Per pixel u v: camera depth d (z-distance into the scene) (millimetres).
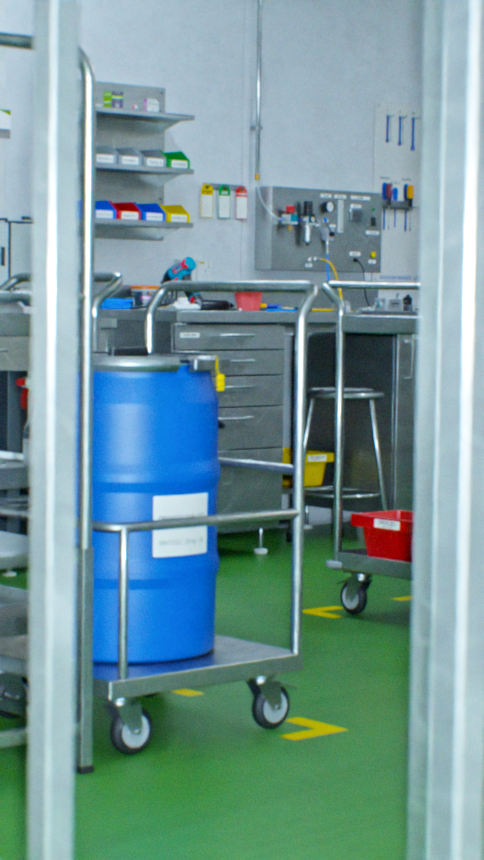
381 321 5501
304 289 4121
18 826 3369
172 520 3878
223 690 4566
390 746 4016
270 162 7754
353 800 3577
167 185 7413
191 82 7460
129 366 3927
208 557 4063
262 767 3820
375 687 4627
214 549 4105
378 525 5601
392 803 3560
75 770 3755
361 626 5492
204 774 3757
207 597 4072
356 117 8054
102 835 3321
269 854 3221
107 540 3950
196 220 7518
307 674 4776
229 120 7598
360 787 3674
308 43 7851
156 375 3957
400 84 8214
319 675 4765
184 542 3996
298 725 4202
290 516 4088
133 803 3534
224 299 7535
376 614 5706
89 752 3755
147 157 7252
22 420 6798
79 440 3714
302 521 4108
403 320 5435
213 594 4109
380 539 5630
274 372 6945
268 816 3458
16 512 4019
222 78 7562
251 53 7653
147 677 3853
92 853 3212
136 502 3945
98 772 3760
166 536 3970
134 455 3938
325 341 7650
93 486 3946
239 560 6843
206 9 7488
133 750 3899
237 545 7259
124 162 7046
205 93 7510
